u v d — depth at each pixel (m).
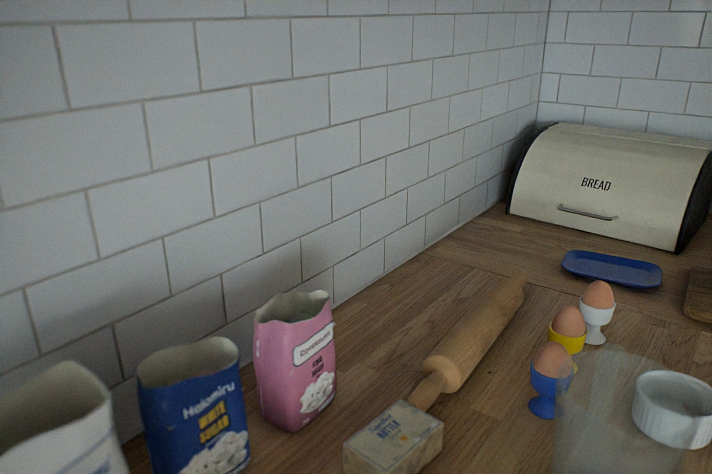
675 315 0.903
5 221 0.487
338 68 0.803
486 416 0.682
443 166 1.141
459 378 0.699
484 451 0.628
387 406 0.699
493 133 1.311
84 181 0.536
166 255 0.633
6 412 0.432
